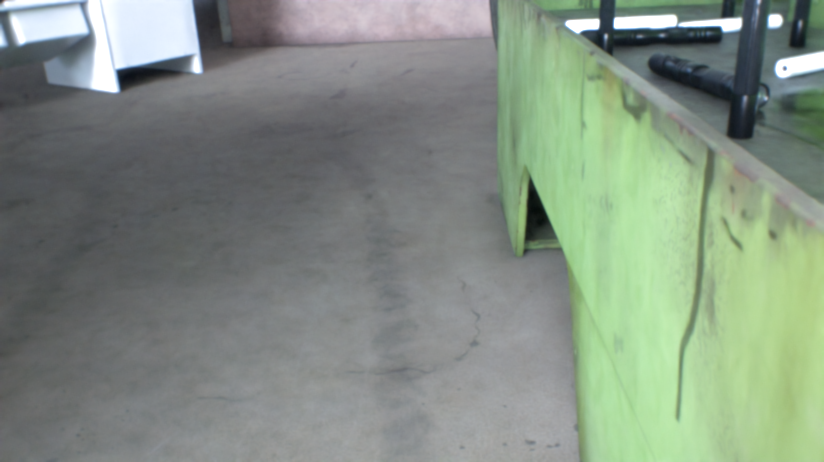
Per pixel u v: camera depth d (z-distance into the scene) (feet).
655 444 1.113
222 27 8.823
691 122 0.944
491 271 2.812
